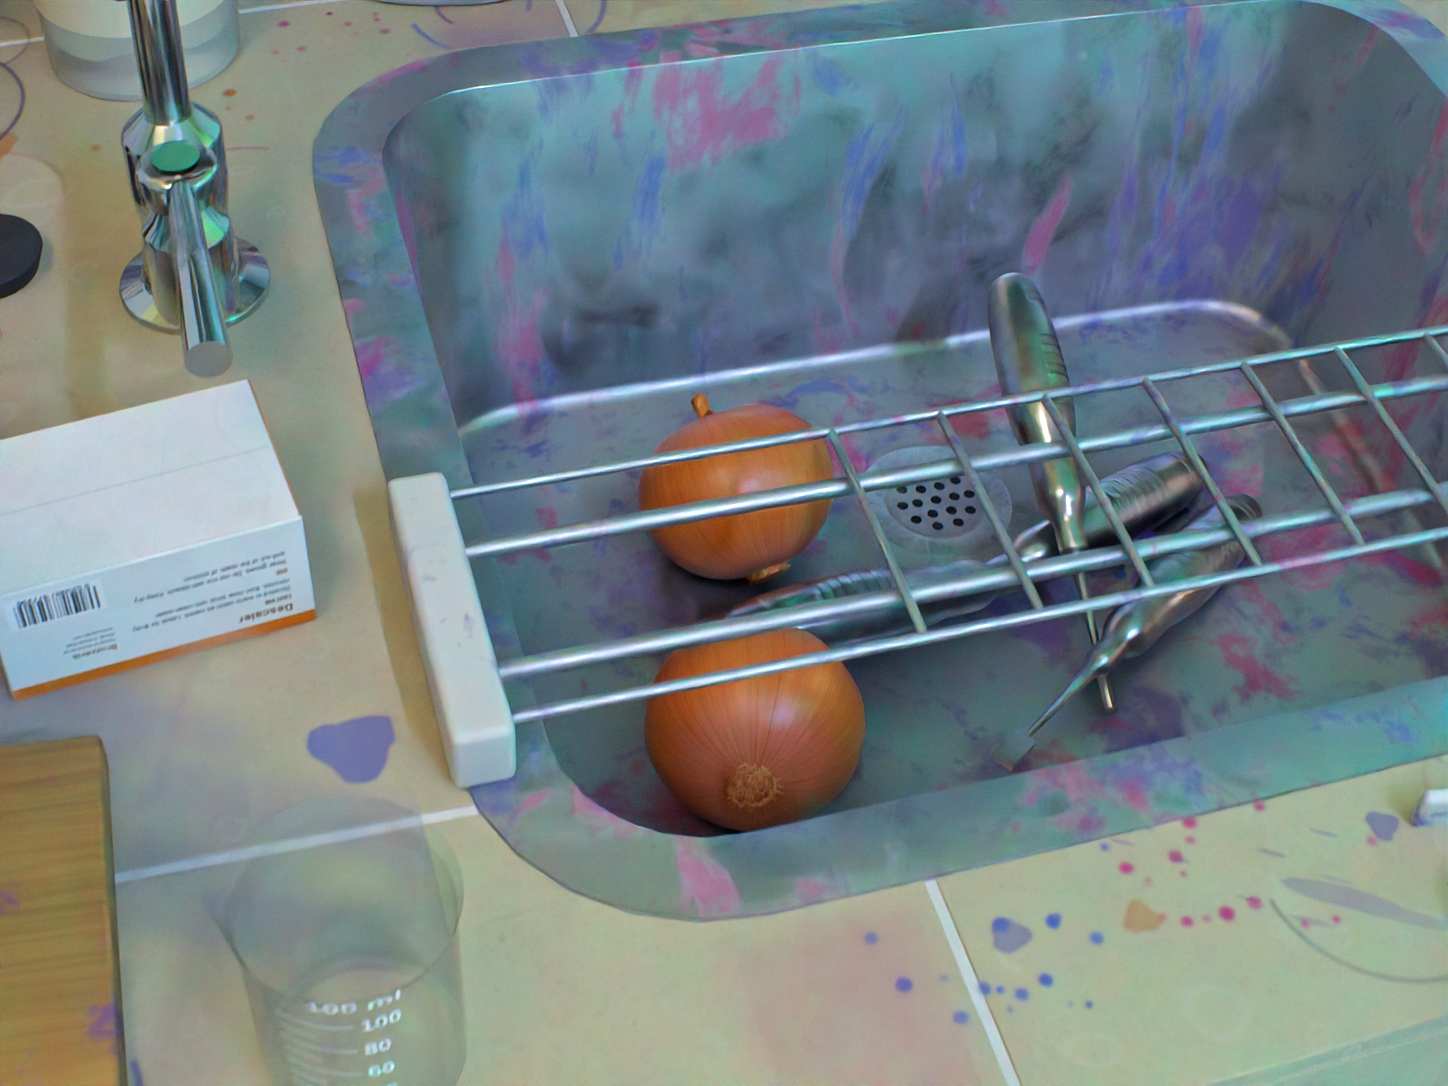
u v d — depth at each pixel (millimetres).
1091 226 909
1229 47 861
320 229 711
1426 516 859
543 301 851
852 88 821
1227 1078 503
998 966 523
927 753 772
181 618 566
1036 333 828
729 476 769
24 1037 478
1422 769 573
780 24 812
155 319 670
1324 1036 512
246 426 579
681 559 794
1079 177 888
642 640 567
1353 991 522
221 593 565
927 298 911
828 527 849
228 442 574
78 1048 477
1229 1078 503
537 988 512
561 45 793
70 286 685
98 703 565
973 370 920
